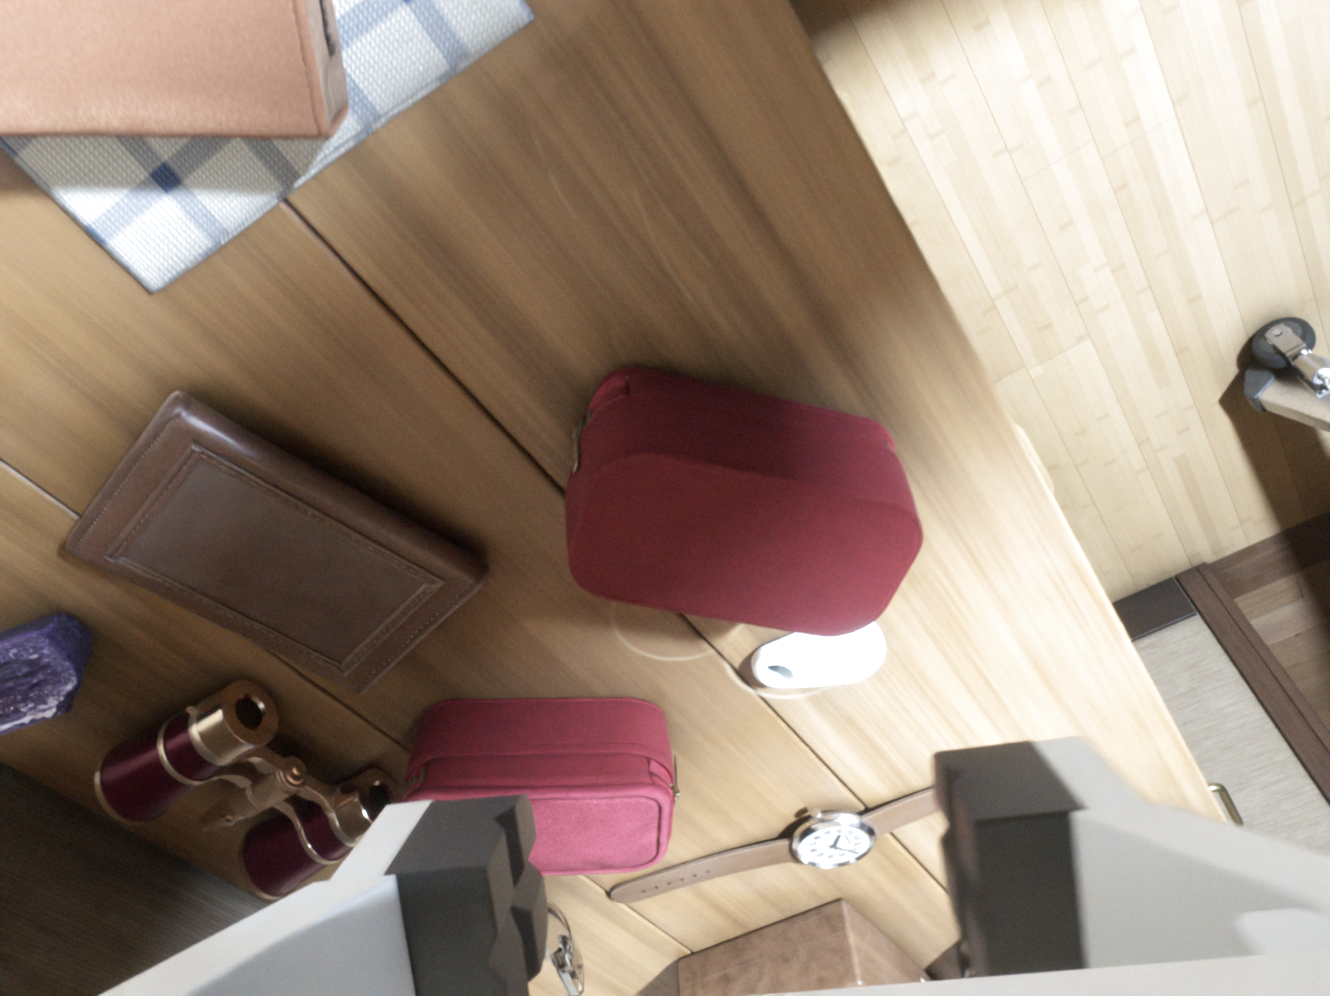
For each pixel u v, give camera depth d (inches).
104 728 14.95
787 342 11.30
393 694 14.77
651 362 11.38
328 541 11.97
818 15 42.23
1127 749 16.49
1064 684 15.35
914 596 13.98
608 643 14.29
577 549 10.74
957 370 11.64
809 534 10.76
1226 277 51.00
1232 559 63.83
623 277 10.70
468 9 8.89
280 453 11.44
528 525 12.83
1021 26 42.88
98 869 16.28
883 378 11.66
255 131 8.54
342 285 10.61
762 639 14.39
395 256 10.43
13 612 13.37
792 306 11.01
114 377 11.18
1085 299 51.43
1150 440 57.43
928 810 17.08
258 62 8.18
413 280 10.61
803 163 10.00
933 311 11.13
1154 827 2.88
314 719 15.05
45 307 10.61
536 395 11.59
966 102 44.81
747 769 16.35
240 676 14.37
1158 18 42.93
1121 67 44.16
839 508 10.55
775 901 19.03
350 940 3.09
